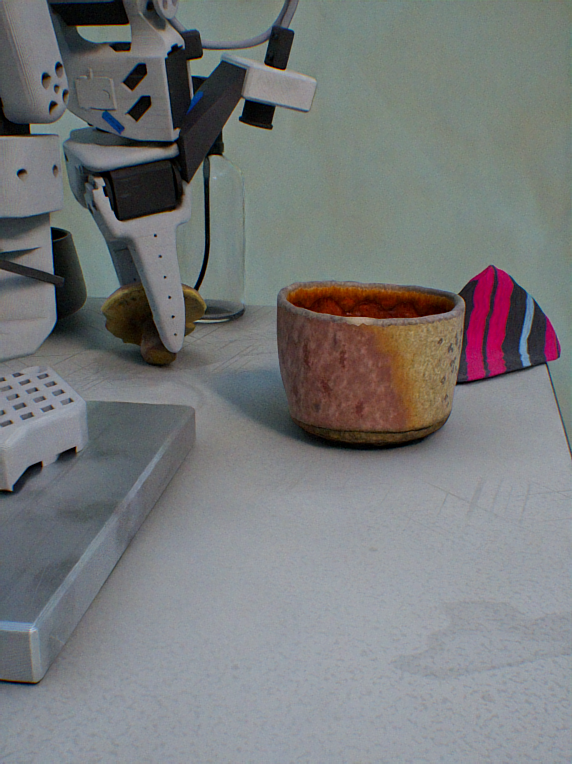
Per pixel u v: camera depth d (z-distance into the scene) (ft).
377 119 2.172
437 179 2.178
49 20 1.026
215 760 0.628
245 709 0.681
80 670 0.725
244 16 2.143
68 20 1.343
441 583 0.861
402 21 2.098
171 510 1.007
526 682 0.716
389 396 1.131
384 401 1.133
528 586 0.857
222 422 1.281
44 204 1.105
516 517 0.999
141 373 1.503
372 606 0.821
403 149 2.179
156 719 0.669
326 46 2.146
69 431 1.008
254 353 1.628
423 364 1.129
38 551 0.800
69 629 0.759
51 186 1.116
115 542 0.872
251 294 2.349
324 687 0.707
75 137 1.465
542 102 2.068
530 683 0.715
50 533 0.834
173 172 1.414
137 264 1.436
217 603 0.823
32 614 0.703
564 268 2.162
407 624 0.793
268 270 2.314
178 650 0.752
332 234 2.258
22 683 0.708
